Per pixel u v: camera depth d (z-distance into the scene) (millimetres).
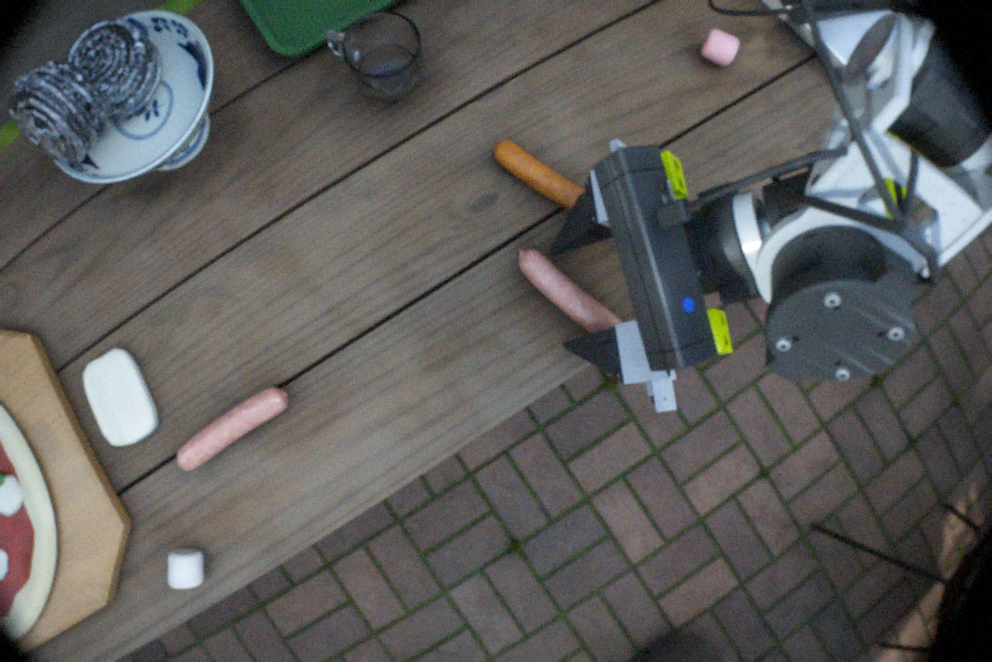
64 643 385
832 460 1261
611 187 264
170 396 408
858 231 209
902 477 1256
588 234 371
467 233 421
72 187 427
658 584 1233
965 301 1309
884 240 210
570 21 442
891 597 1221
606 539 1246
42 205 425
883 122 176
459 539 1245
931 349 1293
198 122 366
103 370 400
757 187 426
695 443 1267
